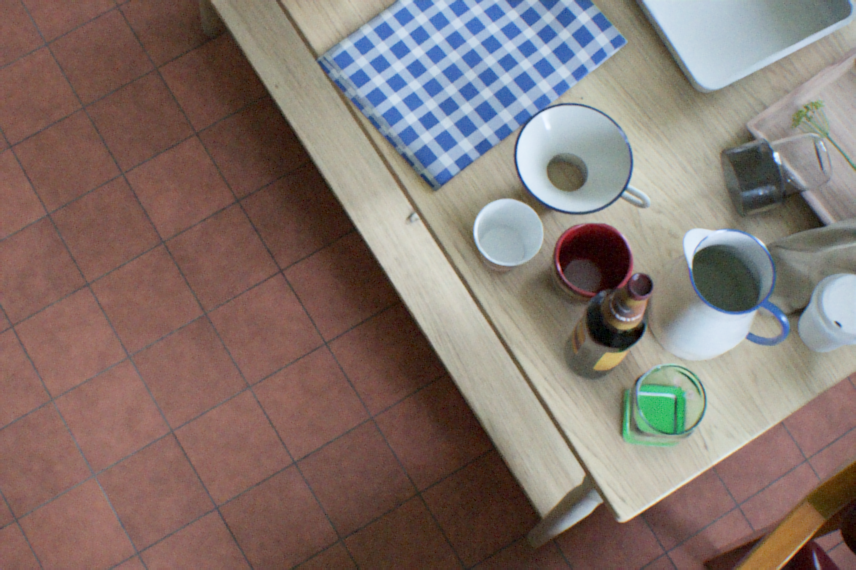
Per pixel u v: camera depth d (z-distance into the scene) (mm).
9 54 2676
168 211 2579
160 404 2473
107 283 2539
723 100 1792
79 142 2620
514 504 2417
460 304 2316
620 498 1641
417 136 1769
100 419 2465
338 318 2518
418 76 1796
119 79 2658
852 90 1788
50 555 2394
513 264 1656
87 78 2659
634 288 1433
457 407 2469
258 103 2642
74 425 2462
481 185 1758
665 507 2414
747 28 1820
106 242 2562
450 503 2419
